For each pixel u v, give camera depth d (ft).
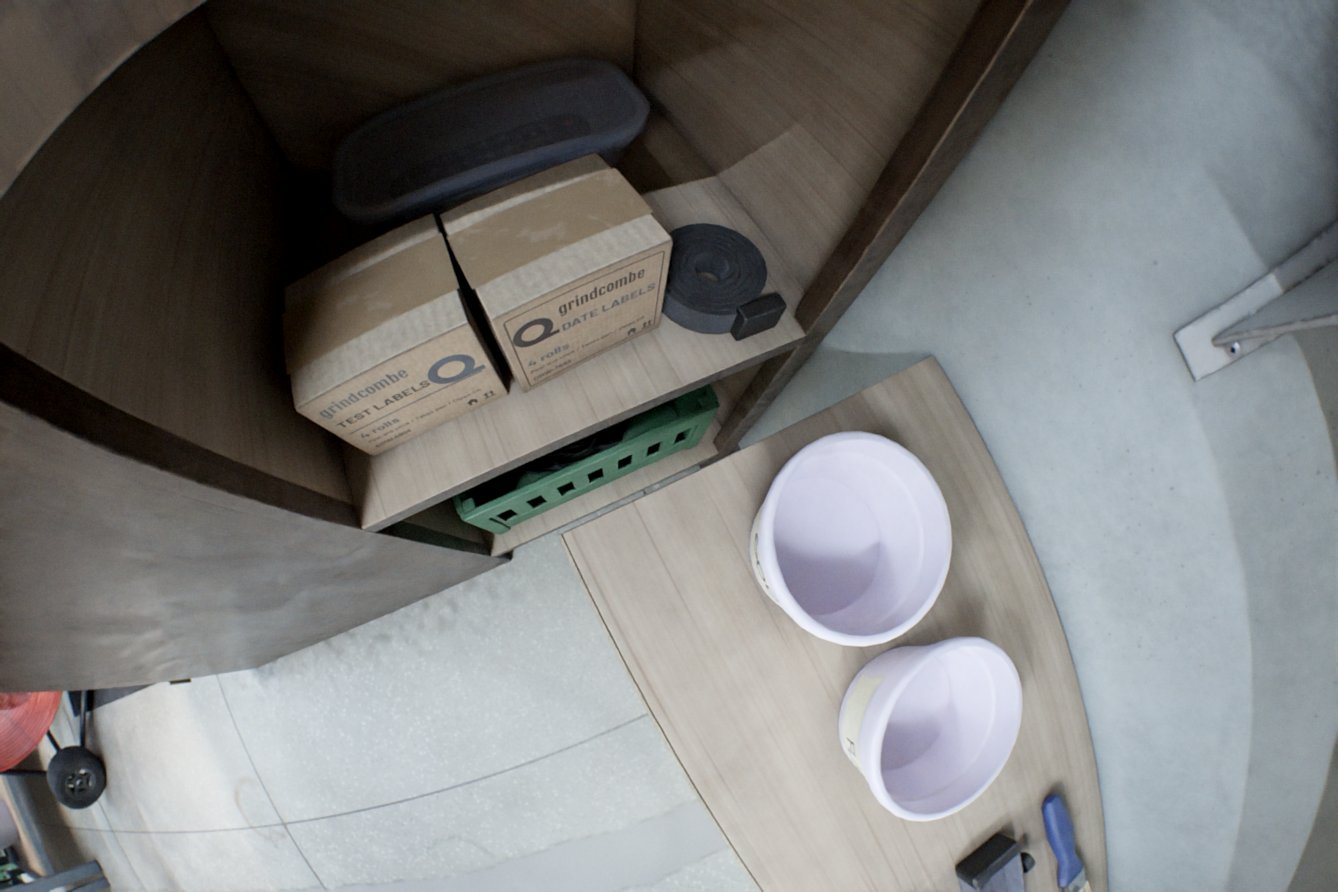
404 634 2.046
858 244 0.744
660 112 1.251
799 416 1.491
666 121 1.240
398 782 1.793
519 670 2.058
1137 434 0.456
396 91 0.939
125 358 0.294
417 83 0.953
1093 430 0.538
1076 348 0.522
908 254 0.780
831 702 0.632
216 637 0.978
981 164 0.531
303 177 1.004
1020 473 0.725
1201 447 0.347
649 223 0.737
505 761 1.907
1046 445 0.645
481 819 1.787
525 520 1.873
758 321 0.957
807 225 0.946
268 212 0.768
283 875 1.408
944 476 0.756
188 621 0.740
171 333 0.393
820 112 0.721
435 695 1.972
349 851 1.588
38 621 0.280
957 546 0.720
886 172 0.599
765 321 0.975
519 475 1.918
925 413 0.789
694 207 1.130
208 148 0.496
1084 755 0.599
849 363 1.124
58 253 0.170
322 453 0.786
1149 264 0.349
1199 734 0.327
